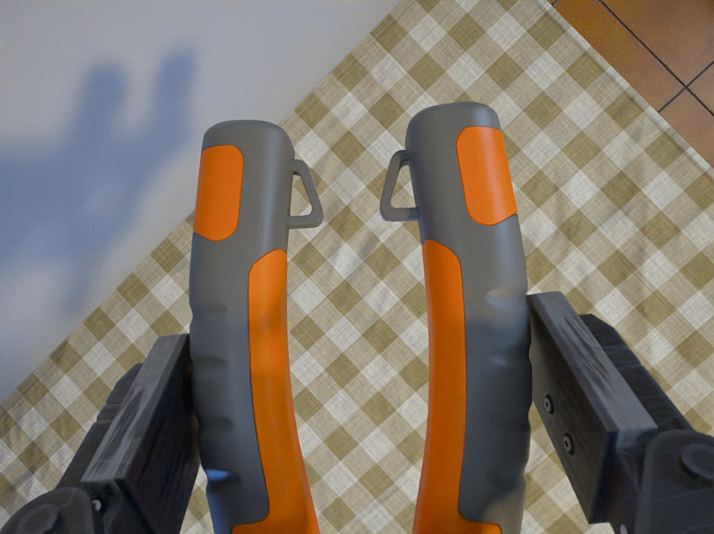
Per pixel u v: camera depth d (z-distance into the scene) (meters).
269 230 0.095
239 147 0.095
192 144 0.333
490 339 0.086
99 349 0.443
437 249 0.091
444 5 0.402
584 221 0.399
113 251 0.374
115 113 0.248
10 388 0.440
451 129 0.091
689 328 0.394
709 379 0.394
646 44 1.063
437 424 0.088
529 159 0.401
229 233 0.093
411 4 0.405
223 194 0.094
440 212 0.090
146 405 0.083
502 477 0.085
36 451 0.453
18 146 0.217
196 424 0.098
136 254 0.412
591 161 0.396
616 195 0.396
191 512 0.441
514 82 0.399
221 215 0.094
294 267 0.423
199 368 0.094
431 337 0.094
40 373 0.449
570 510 0.409
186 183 0.375
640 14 1.061
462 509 0.083
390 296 0.416
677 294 0.394
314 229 0.420
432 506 0.086
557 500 0.410
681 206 0.391
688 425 0.070
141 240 0.397
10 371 0.410
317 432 0.427
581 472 0.078
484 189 0.090
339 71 0.412
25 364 0.422
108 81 0.227
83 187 0.279
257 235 0.093
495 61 0.400
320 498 0.429
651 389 0.076
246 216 0.093
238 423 0.089
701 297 0.393
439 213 0.090
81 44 0.199
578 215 0.399
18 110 0.202
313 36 0.340
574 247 0.400
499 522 0.084
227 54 0.280
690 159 0.389
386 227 0.414
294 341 0.425
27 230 0.271
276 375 0.092
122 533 0.071
